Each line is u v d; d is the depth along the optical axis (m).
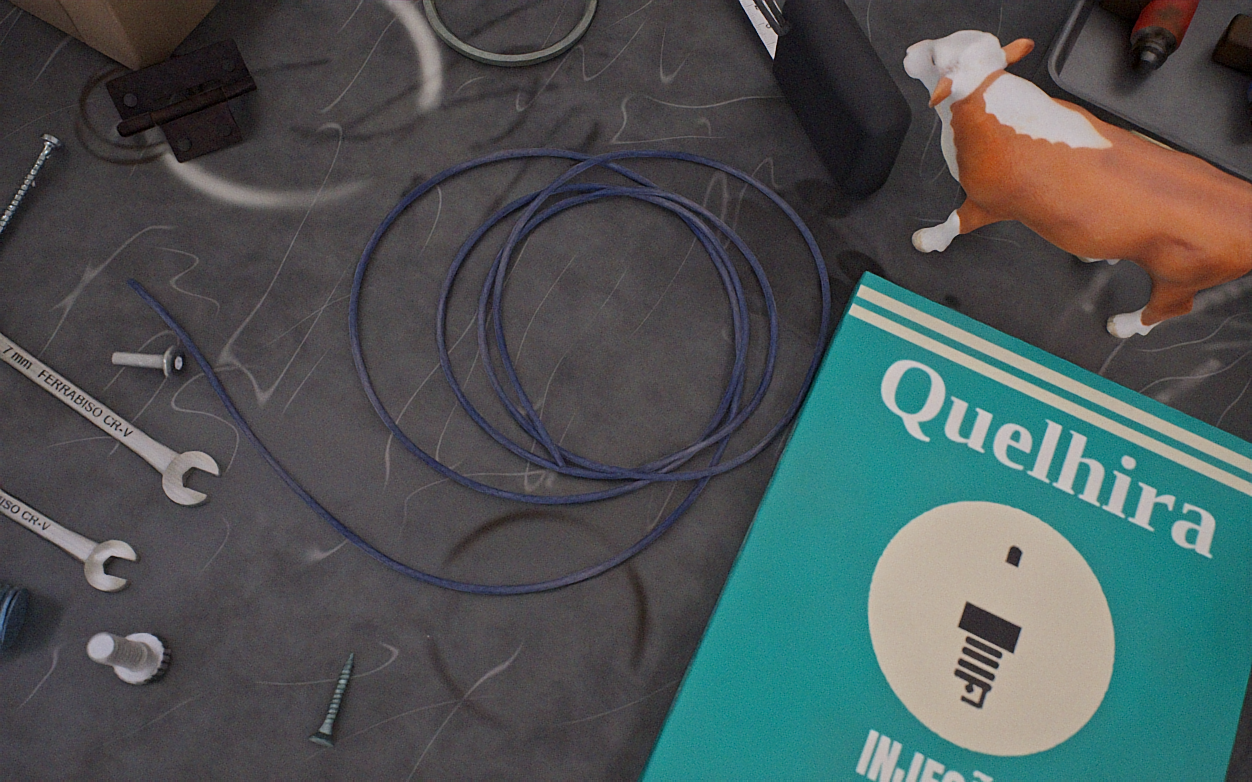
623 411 0.356
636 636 0.328
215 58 0.389
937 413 0.347
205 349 0.356
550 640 0.327
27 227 0.369
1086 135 0.319
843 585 0.324
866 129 0.343
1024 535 0.333
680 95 0.404
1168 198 0.318
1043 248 0.388
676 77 0.407
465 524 0.338
